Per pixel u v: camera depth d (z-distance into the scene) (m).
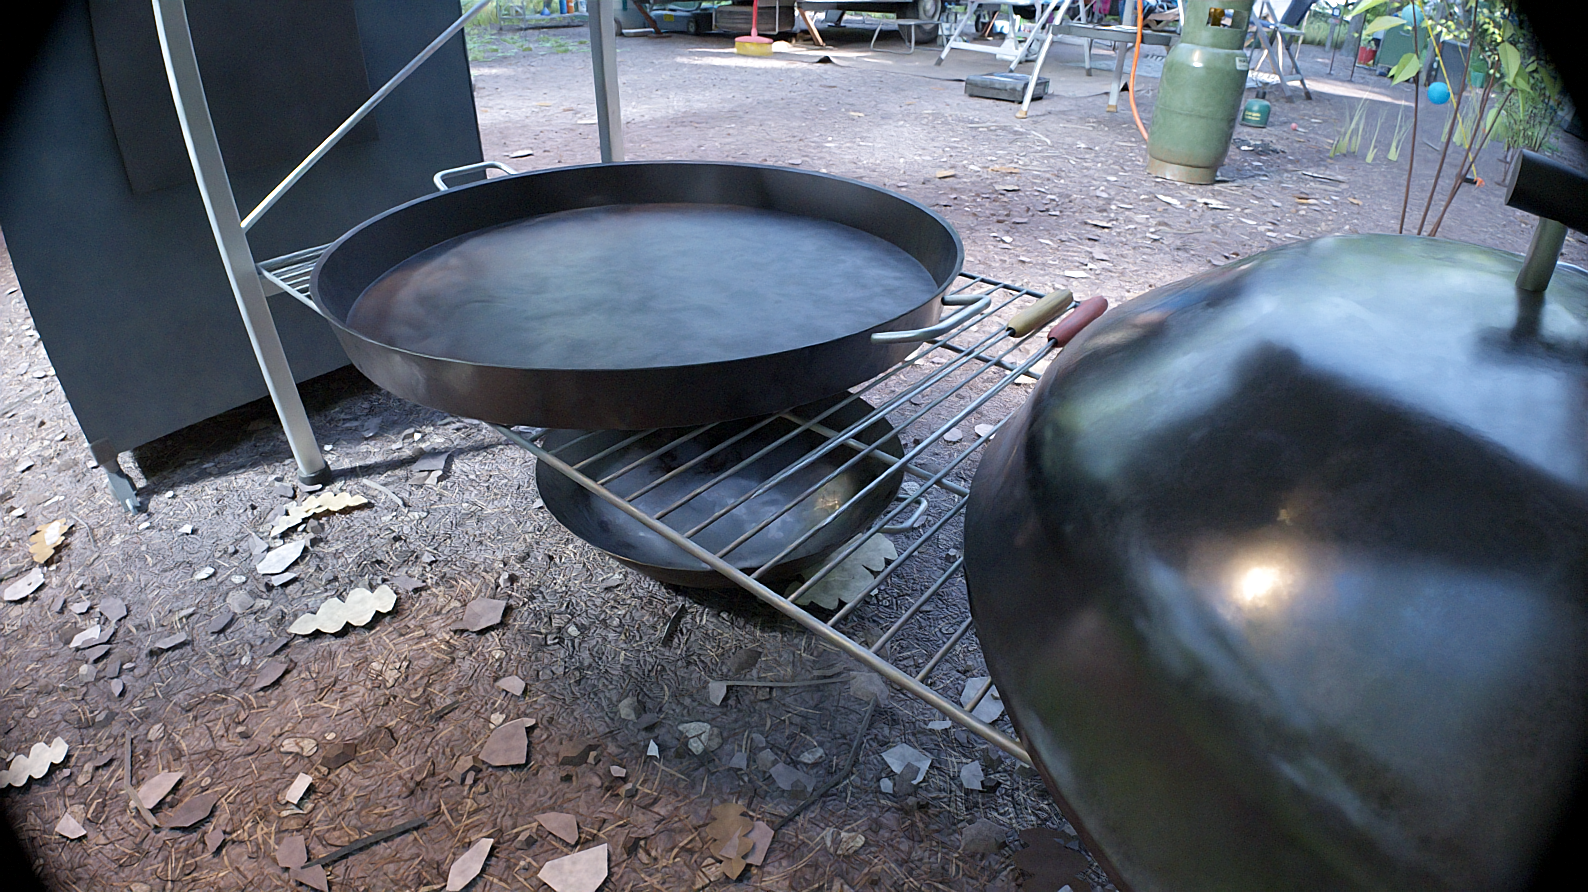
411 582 0.640
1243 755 0.183
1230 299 0.290
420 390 0.417
